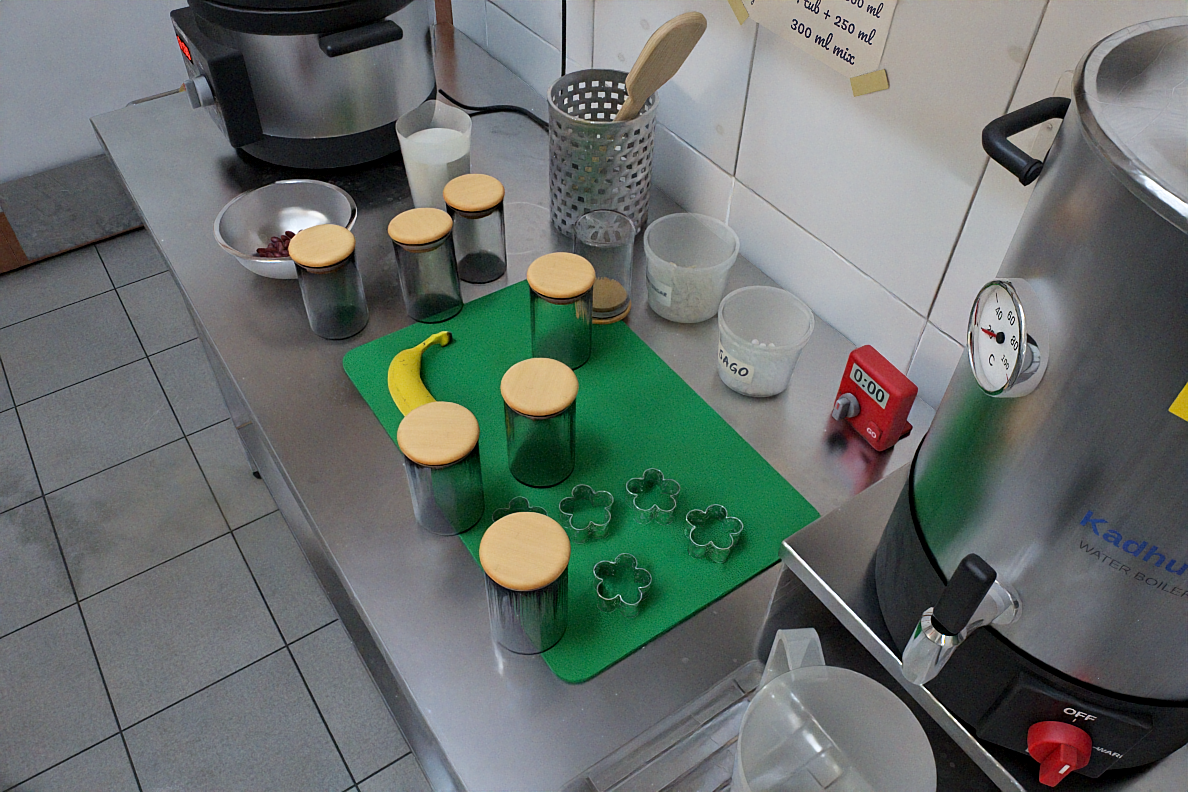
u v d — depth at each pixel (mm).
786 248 1054
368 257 1100
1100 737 506
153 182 1202
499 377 958
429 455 737
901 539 584
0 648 1614
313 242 934
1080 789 554
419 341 993
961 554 509
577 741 697
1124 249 356
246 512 1835
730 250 1013
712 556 805
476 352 984
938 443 530
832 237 981
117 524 1807
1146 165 344
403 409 894
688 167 1150
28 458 1917
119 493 1860
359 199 1183
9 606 1673
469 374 960
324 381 955
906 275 913
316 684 1586
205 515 1828
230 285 1059
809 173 971
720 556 799
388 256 1102
